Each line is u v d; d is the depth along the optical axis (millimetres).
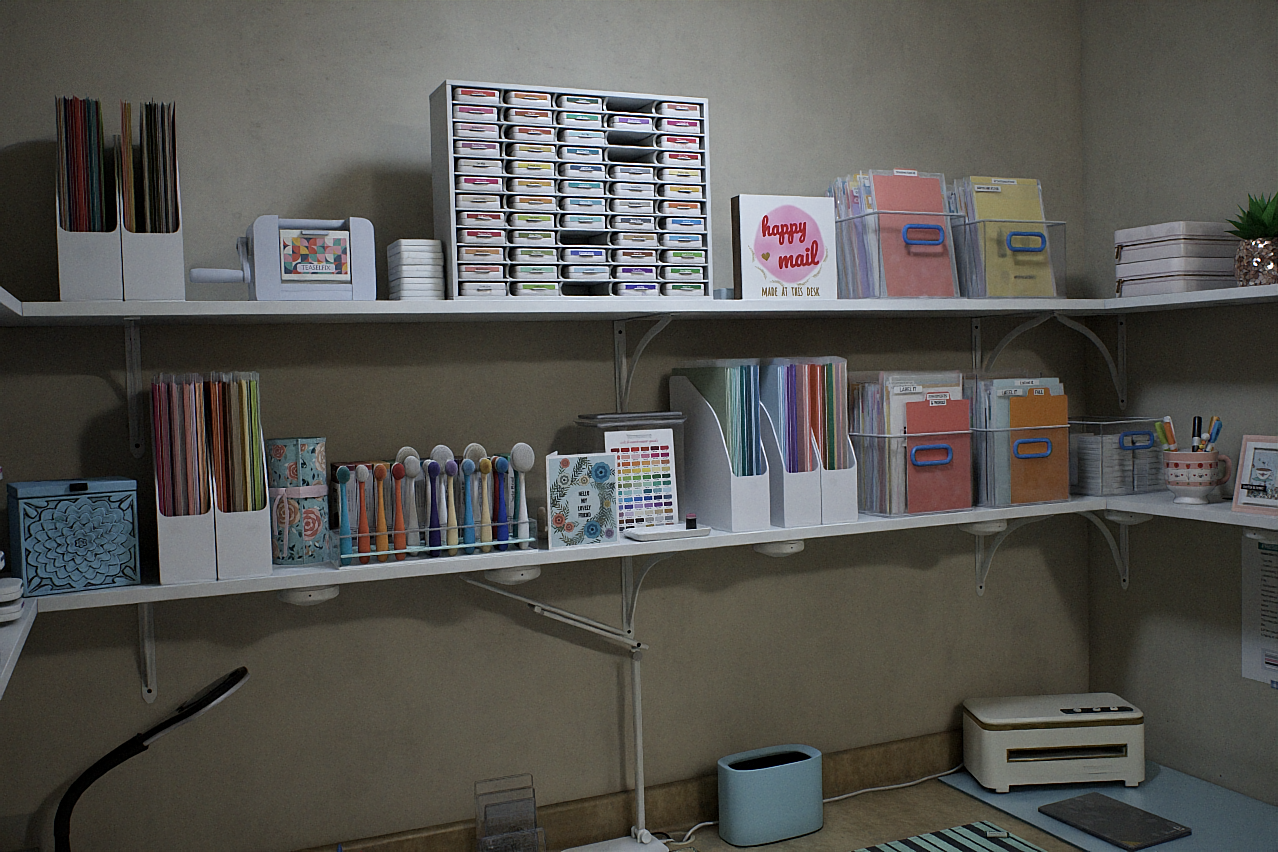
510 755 2109
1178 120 2369
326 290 1744
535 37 2091
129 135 1607
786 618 2334
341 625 1982
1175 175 2382
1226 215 2275
